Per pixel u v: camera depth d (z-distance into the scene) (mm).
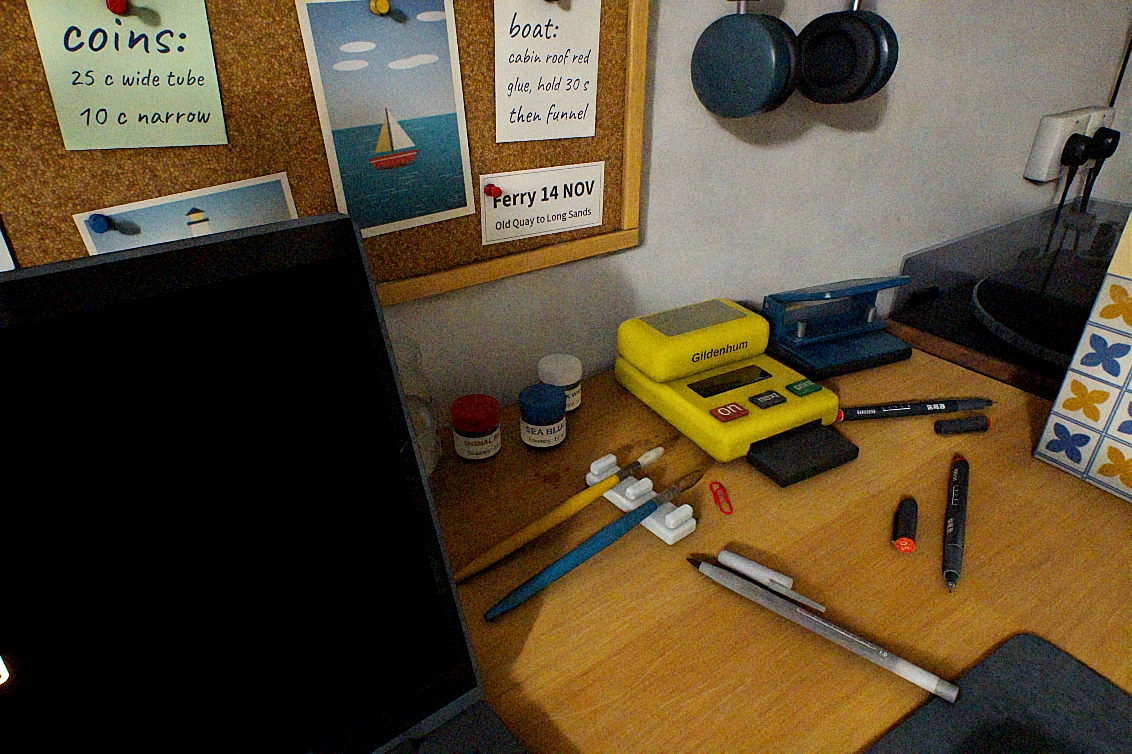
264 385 241
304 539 254
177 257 222
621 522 406
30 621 209
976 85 809
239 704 246
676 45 542
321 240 248
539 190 509
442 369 539
